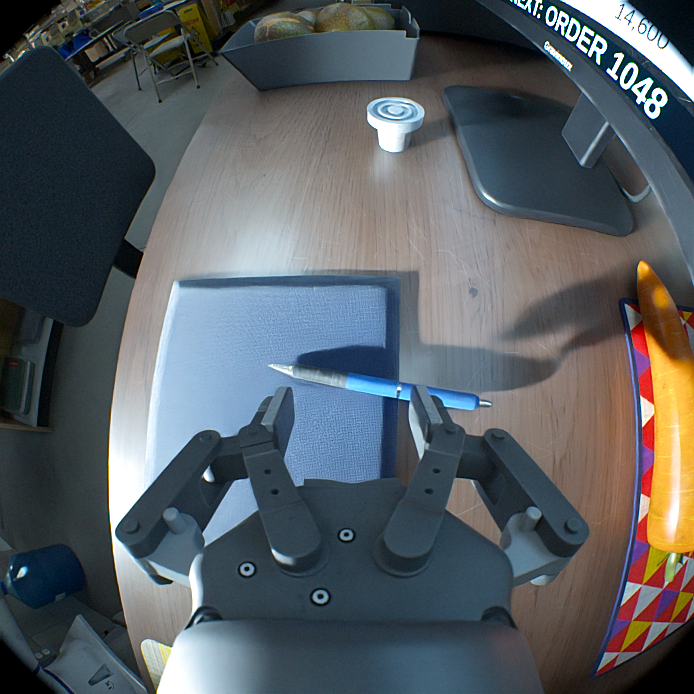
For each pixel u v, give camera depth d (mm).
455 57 294
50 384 1034
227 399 187
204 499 91
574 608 124
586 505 147
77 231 372
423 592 50
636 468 146
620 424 158
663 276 182
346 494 82
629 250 192
